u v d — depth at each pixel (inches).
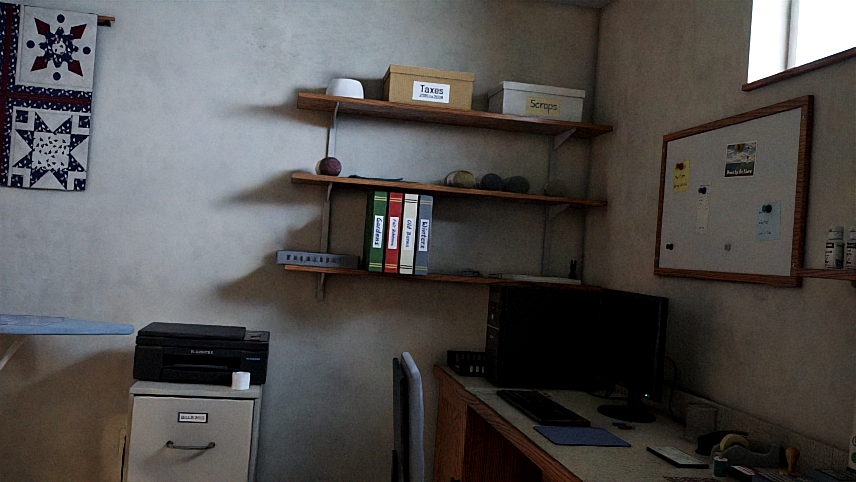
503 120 118.92
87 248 116.75
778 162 79.79
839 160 71.75
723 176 89.69
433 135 126.63
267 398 121.69
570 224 131.02
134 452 94.90
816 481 64.98
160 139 118.70
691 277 94.58
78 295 116.51
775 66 87.86
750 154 84.72
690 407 83.46
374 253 109.55
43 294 115.60
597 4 130.06
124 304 117.73
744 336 84.23
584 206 125.19
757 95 85.25
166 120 118.86
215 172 120.22
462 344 127.53
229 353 102.20
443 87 116.42
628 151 116.72
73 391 116.38
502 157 128.80
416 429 82.44
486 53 128.29
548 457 71.98
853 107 70.47
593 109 131.62
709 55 95.83
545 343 110.16
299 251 121.36
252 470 98.30
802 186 75.51
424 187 115.47
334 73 123.63
